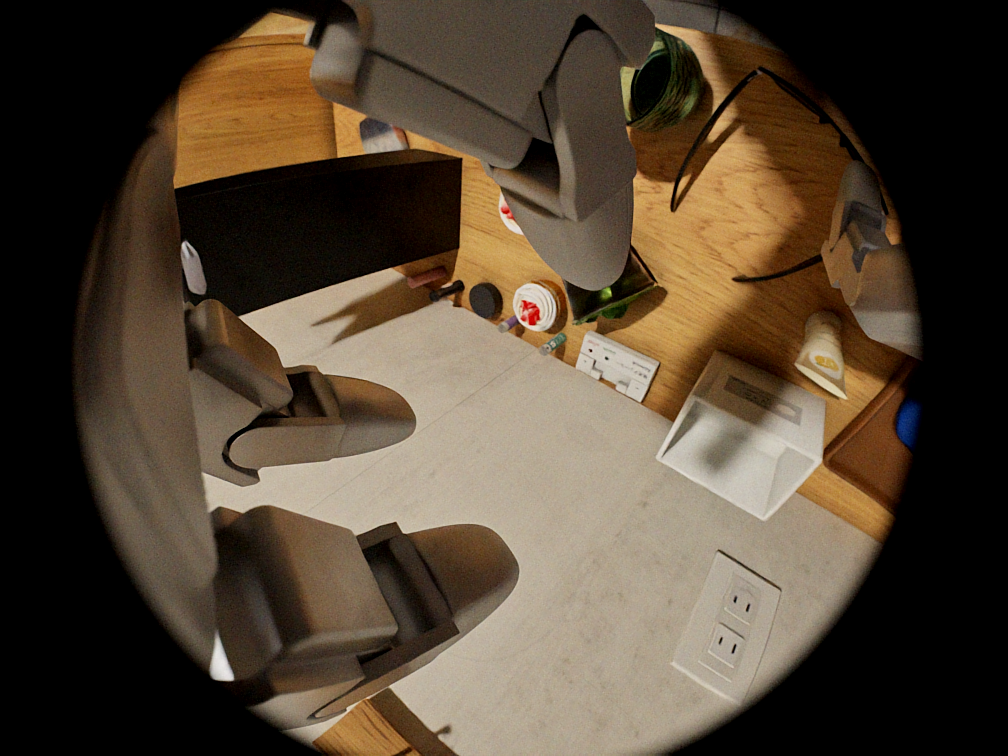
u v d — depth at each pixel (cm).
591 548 32.8
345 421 9.9
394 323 57.4
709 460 38.0
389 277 69.1
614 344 45.8
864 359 29.6
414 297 64.2
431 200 49.0
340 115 61.4
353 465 37.0
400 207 46.0
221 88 48.1
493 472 38.2
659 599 29.5
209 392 6.8
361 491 34.9
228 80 48.2
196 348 6.8
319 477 35.5
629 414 46.9
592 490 37.7
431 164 46.2
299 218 37.6
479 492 36.2
